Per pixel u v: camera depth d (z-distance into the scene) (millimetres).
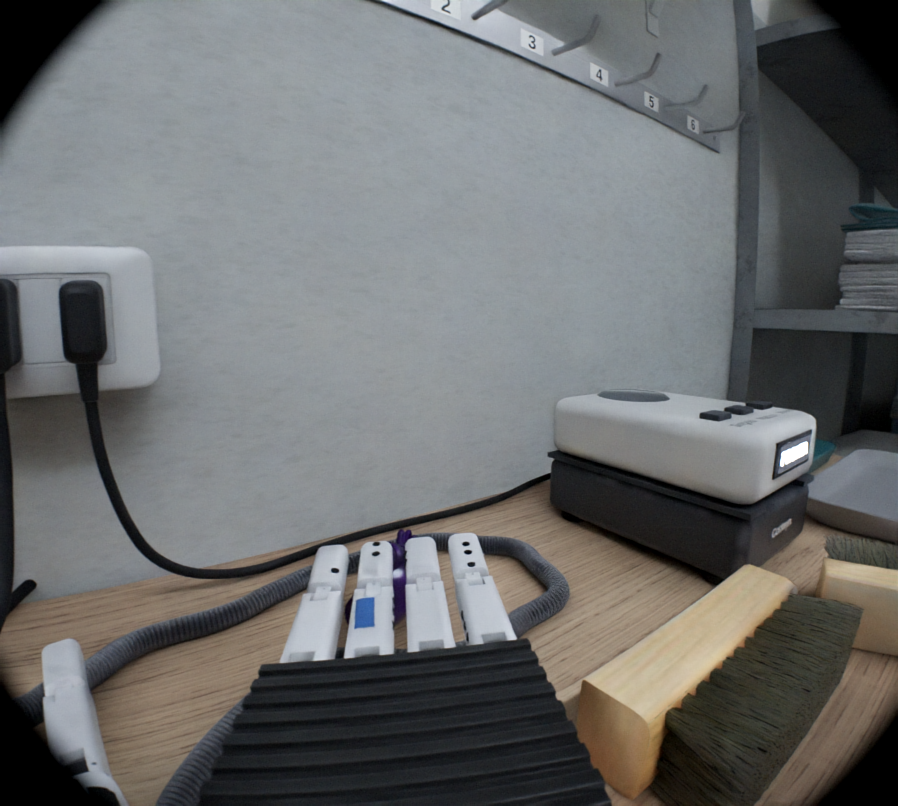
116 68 247
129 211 267
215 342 309
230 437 323
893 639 202
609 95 488
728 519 277
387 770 81
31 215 236
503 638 147
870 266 619
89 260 228
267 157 310
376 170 356
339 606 171
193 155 283
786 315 650
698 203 621
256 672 214
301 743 87
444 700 100
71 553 272
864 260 629
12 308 204
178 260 288
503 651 121
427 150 378
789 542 322
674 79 560
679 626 190
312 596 174
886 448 700
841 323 590
